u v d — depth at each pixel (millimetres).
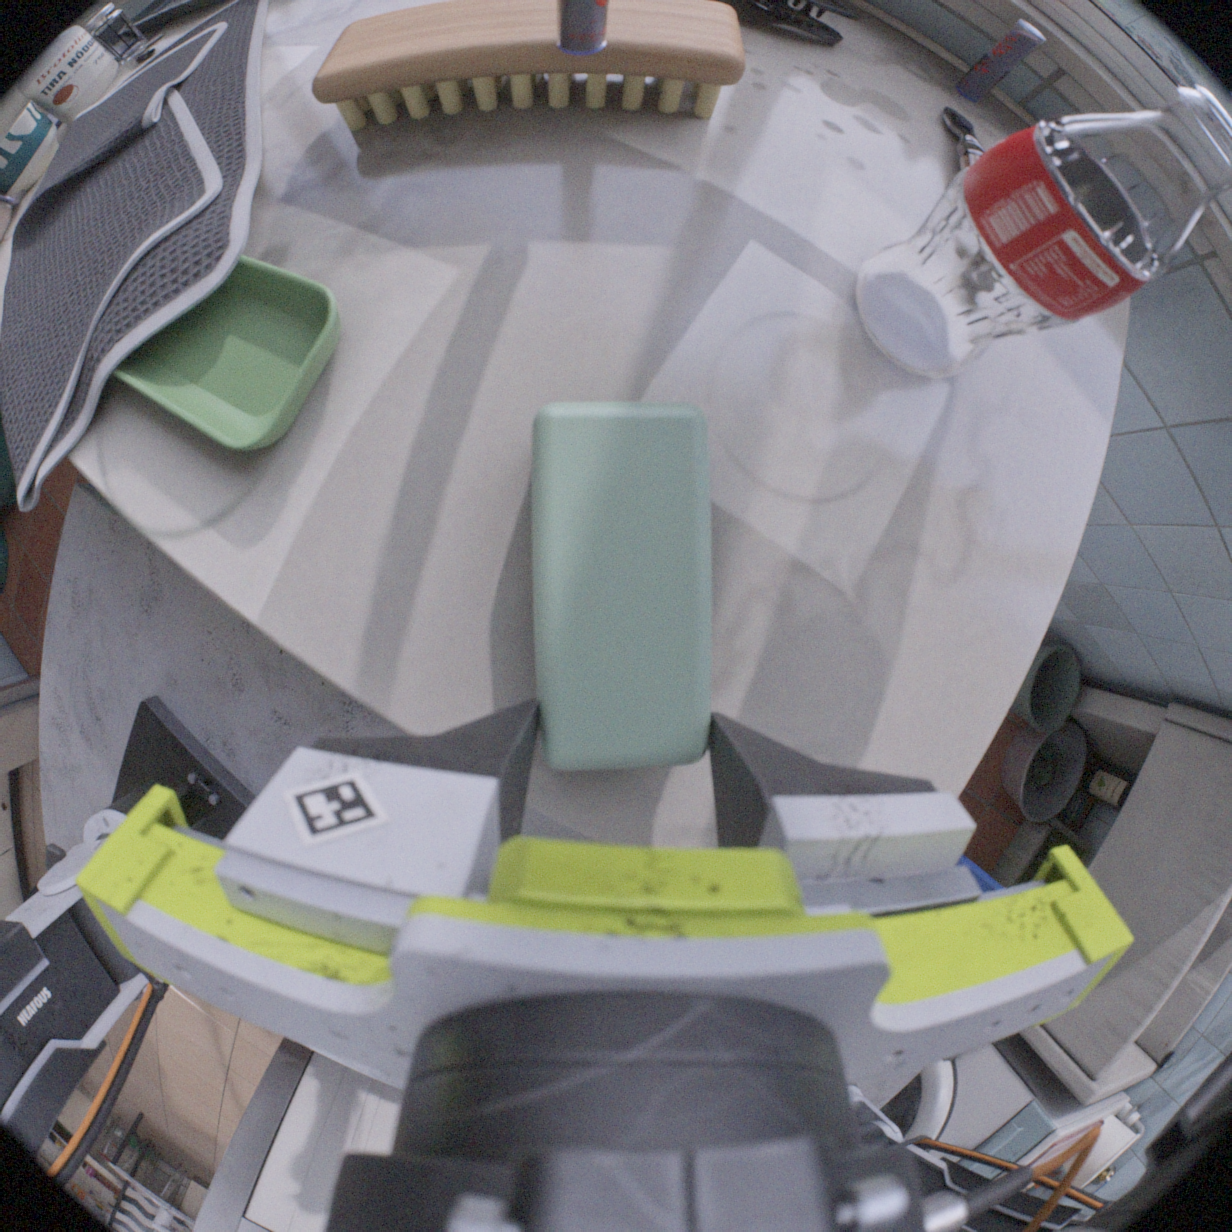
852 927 52
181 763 269
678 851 62
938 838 82
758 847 95
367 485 167
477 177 158
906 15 140
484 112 154
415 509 169
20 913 104
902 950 69
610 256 164
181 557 164
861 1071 59
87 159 110
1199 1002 392
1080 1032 459
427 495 169
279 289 149
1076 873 77
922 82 158
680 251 166
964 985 60
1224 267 116
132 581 270
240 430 155
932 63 156
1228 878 349
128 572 269
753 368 171
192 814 273
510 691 177
